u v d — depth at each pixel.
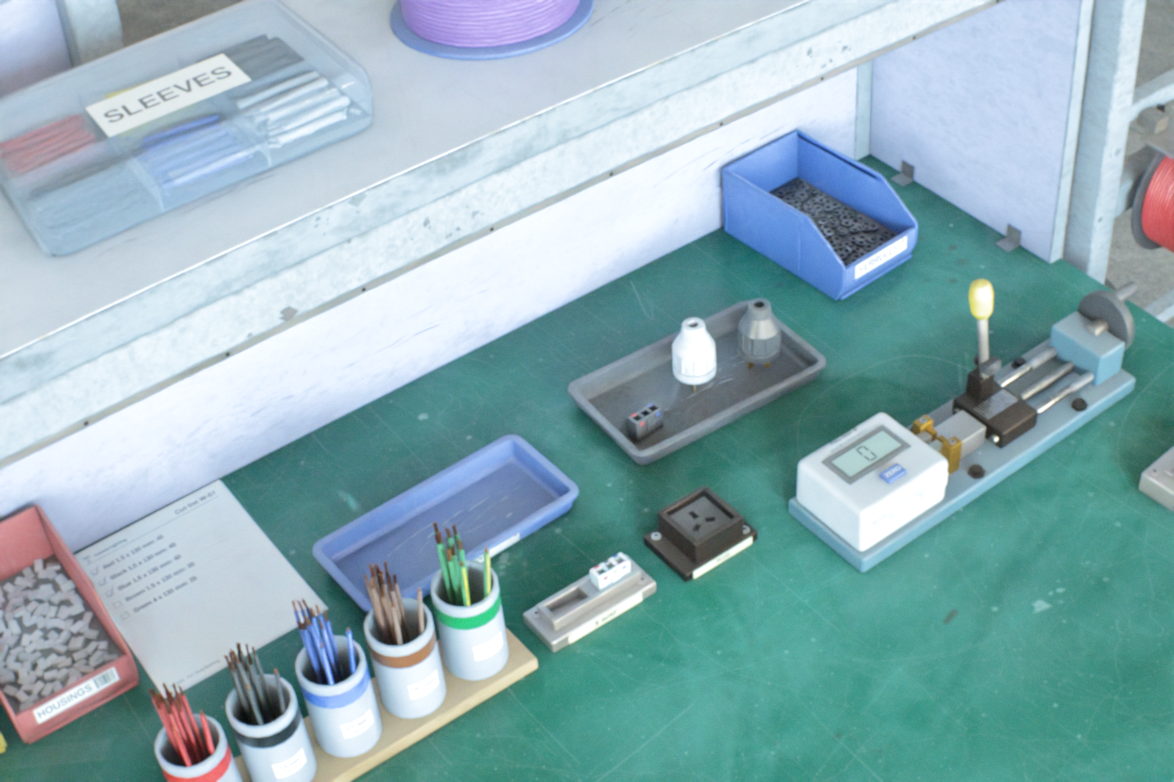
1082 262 1.576
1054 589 1.233
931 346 1.464
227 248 0.964
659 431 1.400
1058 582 1.238
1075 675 1.167
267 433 1.408
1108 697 1.149
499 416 1.434
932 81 1.571
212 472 1.393
